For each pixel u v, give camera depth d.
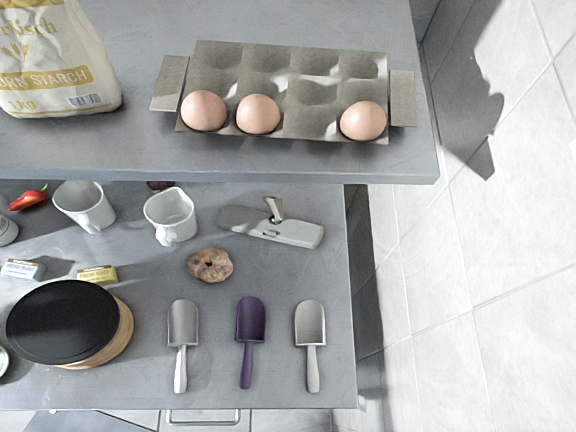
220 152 0.494
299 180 0.501
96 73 0.445
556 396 0.399
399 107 0.503
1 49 0.394
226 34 0.574
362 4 0.609
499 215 0.502
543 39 0.428
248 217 1.054
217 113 0.464
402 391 0.842
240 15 0.590
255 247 1.044
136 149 0.491
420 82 0.552
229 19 0.586
